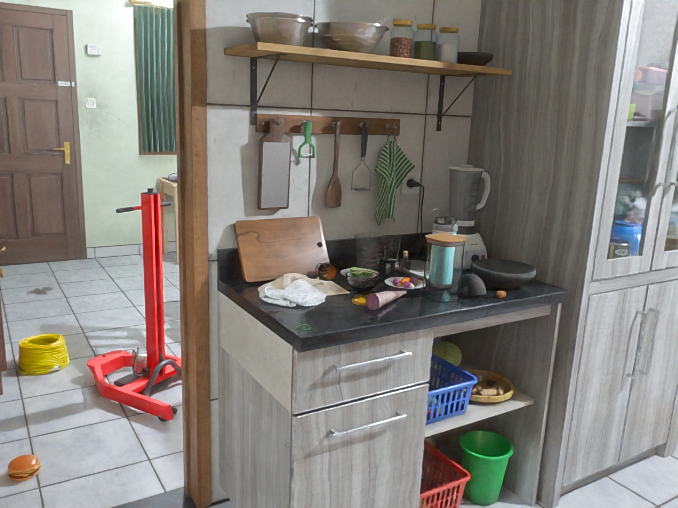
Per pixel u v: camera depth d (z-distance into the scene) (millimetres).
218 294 2000
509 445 2256
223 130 1897
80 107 5229
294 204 2089
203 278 1963
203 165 1880
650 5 2474
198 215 1907
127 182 5574
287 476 1648
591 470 2324
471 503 2251
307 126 1995
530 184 2193
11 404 2832
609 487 2389
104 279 4913
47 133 5138
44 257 5336
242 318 1832
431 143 2346
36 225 5251
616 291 2145
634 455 2474
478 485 2215
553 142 2090
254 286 1924
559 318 2082
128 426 2685
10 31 4833
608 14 1873
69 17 5028
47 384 3048
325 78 2044
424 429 1849
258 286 1926
